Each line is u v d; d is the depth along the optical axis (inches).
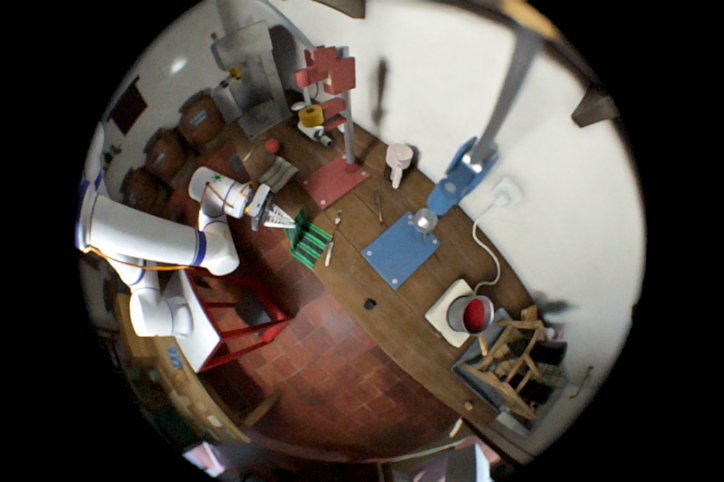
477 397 15.60
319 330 50.00
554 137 7.62
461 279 22.45
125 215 4.28
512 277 22.17
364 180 27.29
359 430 36.04
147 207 54.90
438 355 19.00
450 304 19.06
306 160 29.18
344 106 15.91
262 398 39.18
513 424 10.22
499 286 21.83
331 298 53.49
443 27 7.40
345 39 16.08
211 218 16.33
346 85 13.44
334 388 43.03
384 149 29.96
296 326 50.18
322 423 36.97
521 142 11.53
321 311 52.06
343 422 37.55
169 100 38.12
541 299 18.72
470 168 8.07
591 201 6.30
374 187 27.17
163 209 66.07
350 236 24.57
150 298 11.12
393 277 22.19
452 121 17.20
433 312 19.14
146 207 53.92
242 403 36.67
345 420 37.95
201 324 18.08
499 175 16.75
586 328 8.04
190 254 11.43
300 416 37.65
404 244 23.62
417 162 28.05
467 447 23.19
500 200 16.30
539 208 13.76
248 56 15.47
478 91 11.51
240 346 46.23
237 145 31.88
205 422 11.42
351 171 27.17
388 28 11.11
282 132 32.29
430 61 12.46
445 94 14.93
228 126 35.42
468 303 17.22
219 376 40.02
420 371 18.31
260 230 60.91
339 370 45.48
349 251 23.88
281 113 32.24
